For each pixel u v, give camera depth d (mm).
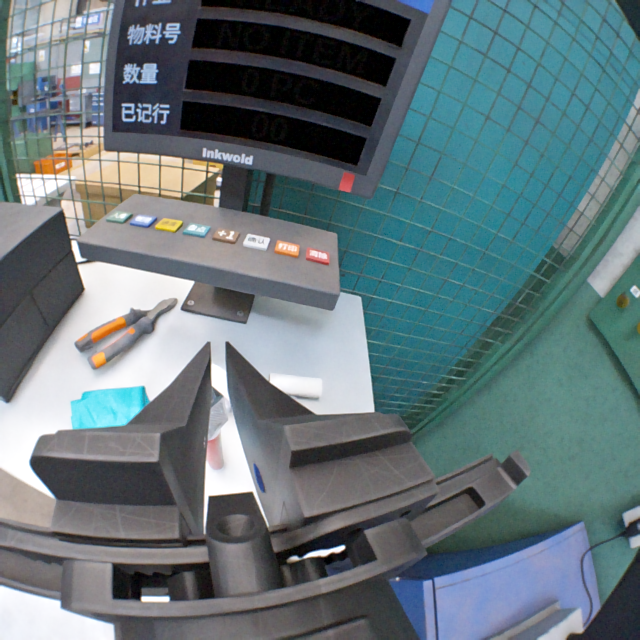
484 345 964
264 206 404
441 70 358
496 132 427
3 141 291
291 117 262
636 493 292
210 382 102
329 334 505
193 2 157
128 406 284
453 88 379
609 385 454
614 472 367
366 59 216
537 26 253
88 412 260
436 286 706
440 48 329
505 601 260
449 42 318
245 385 84
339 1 170
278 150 291
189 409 68
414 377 999
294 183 526
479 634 217
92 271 434
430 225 586
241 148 287
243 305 483
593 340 526
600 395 472
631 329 409
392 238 613
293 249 346
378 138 281
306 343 475
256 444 74
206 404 93
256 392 82
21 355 247
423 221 580
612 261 488
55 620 77
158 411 64
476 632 220
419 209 561
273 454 60
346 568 589
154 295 446
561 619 182
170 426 56
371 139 282
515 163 413
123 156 3226
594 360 513
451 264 657
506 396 797
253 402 76
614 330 456
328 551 254
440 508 65
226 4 164
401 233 603
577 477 459
